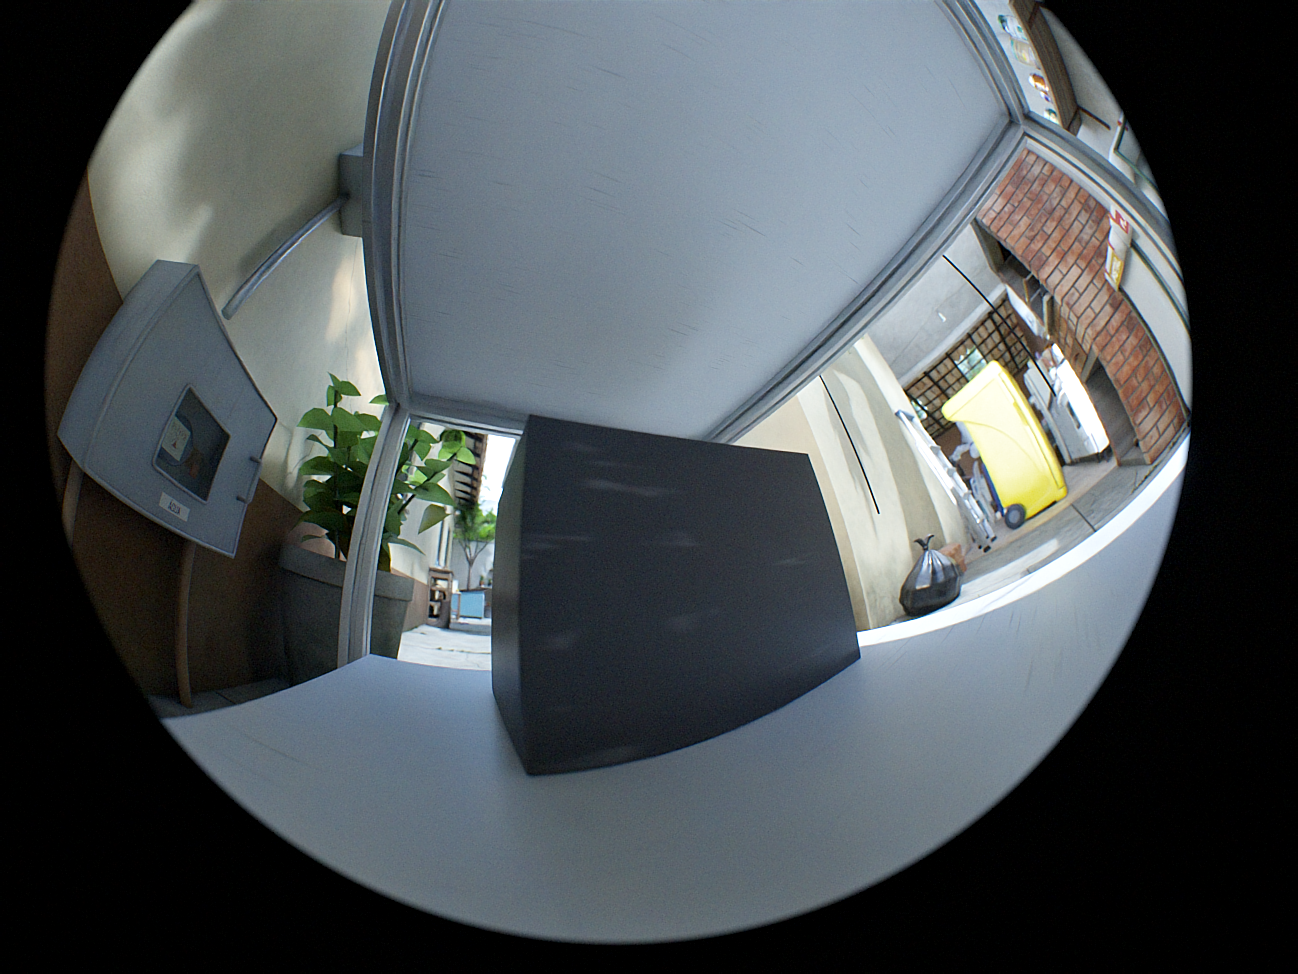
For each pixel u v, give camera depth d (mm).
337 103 421
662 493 304
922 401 4680
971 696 60
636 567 248
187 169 130
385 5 315
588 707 162
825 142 326
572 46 241
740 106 301
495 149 331
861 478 1437
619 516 272
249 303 408
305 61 242
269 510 515
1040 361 2036
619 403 779
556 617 201
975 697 56
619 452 314
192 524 180
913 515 1466
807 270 502
